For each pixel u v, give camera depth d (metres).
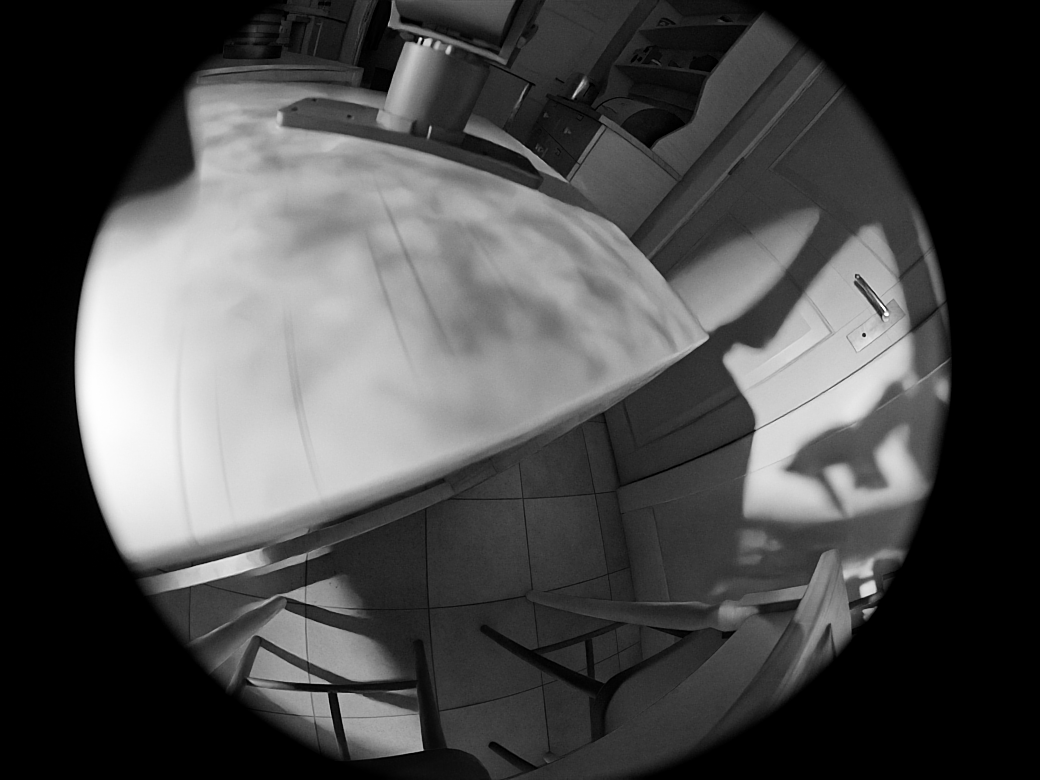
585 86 1.055
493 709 0.413
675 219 0.942
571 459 0.992
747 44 0.407
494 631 0.518
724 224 0.767
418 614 0.517
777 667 0.070
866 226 0.340
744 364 0.676
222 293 0.052
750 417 0.631
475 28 0.089
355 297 0.073
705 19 0.635
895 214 0.259
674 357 0.149
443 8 0.076
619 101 0.874
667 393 0.919
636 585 0.783
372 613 0.472
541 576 0.704
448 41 0.102
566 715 0.444
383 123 0.137
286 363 0.054
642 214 1.073
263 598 0.368
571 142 0.946
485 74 0.127
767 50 0.397
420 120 0.137
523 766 0.245
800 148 0.472
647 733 0.084
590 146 0.831
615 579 0.784
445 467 0.067
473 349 0.083
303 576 0.447
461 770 0.116
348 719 0.276
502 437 0.072
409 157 0.142
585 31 1.165
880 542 0.232
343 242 0.082
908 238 0.240
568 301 0.122
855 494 0.325
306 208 0.082
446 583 0.593
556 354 0.098
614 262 0.182
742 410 0.658
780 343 0.580
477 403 0.073
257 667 0.259
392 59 2.511
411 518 0.654
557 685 0.505
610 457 1.082
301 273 0.068
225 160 0.074
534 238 0.144
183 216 0.053
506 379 0.082
